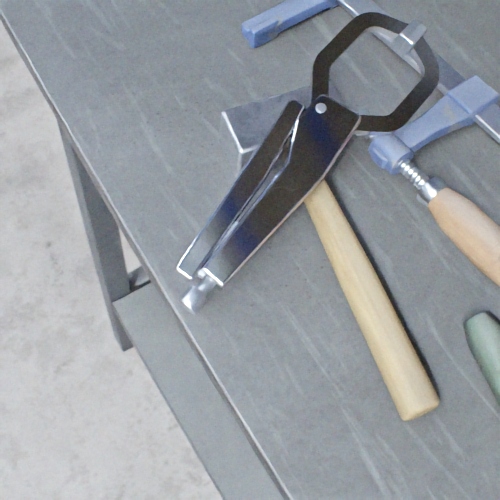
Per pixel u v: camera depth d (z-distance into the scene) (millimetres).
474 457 503
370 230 578
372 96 638
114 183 584
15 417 1386
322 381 522
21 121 1690
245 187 532
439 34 676
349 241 536
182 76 635
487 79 656
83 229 1574
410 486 492
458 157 615
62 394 1413
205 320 537
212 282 516
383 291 525
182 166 595
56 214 1587
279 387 518
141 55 644
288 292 551
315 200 553
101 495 1332
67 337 1465
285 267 560
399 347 503
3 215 1578
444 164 611
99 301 1503
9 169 1630
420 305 552
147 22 662
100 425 1391
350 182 597
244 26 644
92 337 1468
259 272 557
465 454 503
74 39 648
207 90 630
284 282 554
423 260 569
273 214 529
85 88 624
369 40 667
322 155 545
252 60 648
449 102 599
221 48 652
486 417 516
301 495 485
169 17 666
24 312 1483
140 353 1200
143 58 642
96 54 642
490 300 557
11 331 1463
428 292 557
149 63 640
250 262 560
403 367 497
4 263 1528
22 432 1374
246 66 644
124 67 637
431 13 688
